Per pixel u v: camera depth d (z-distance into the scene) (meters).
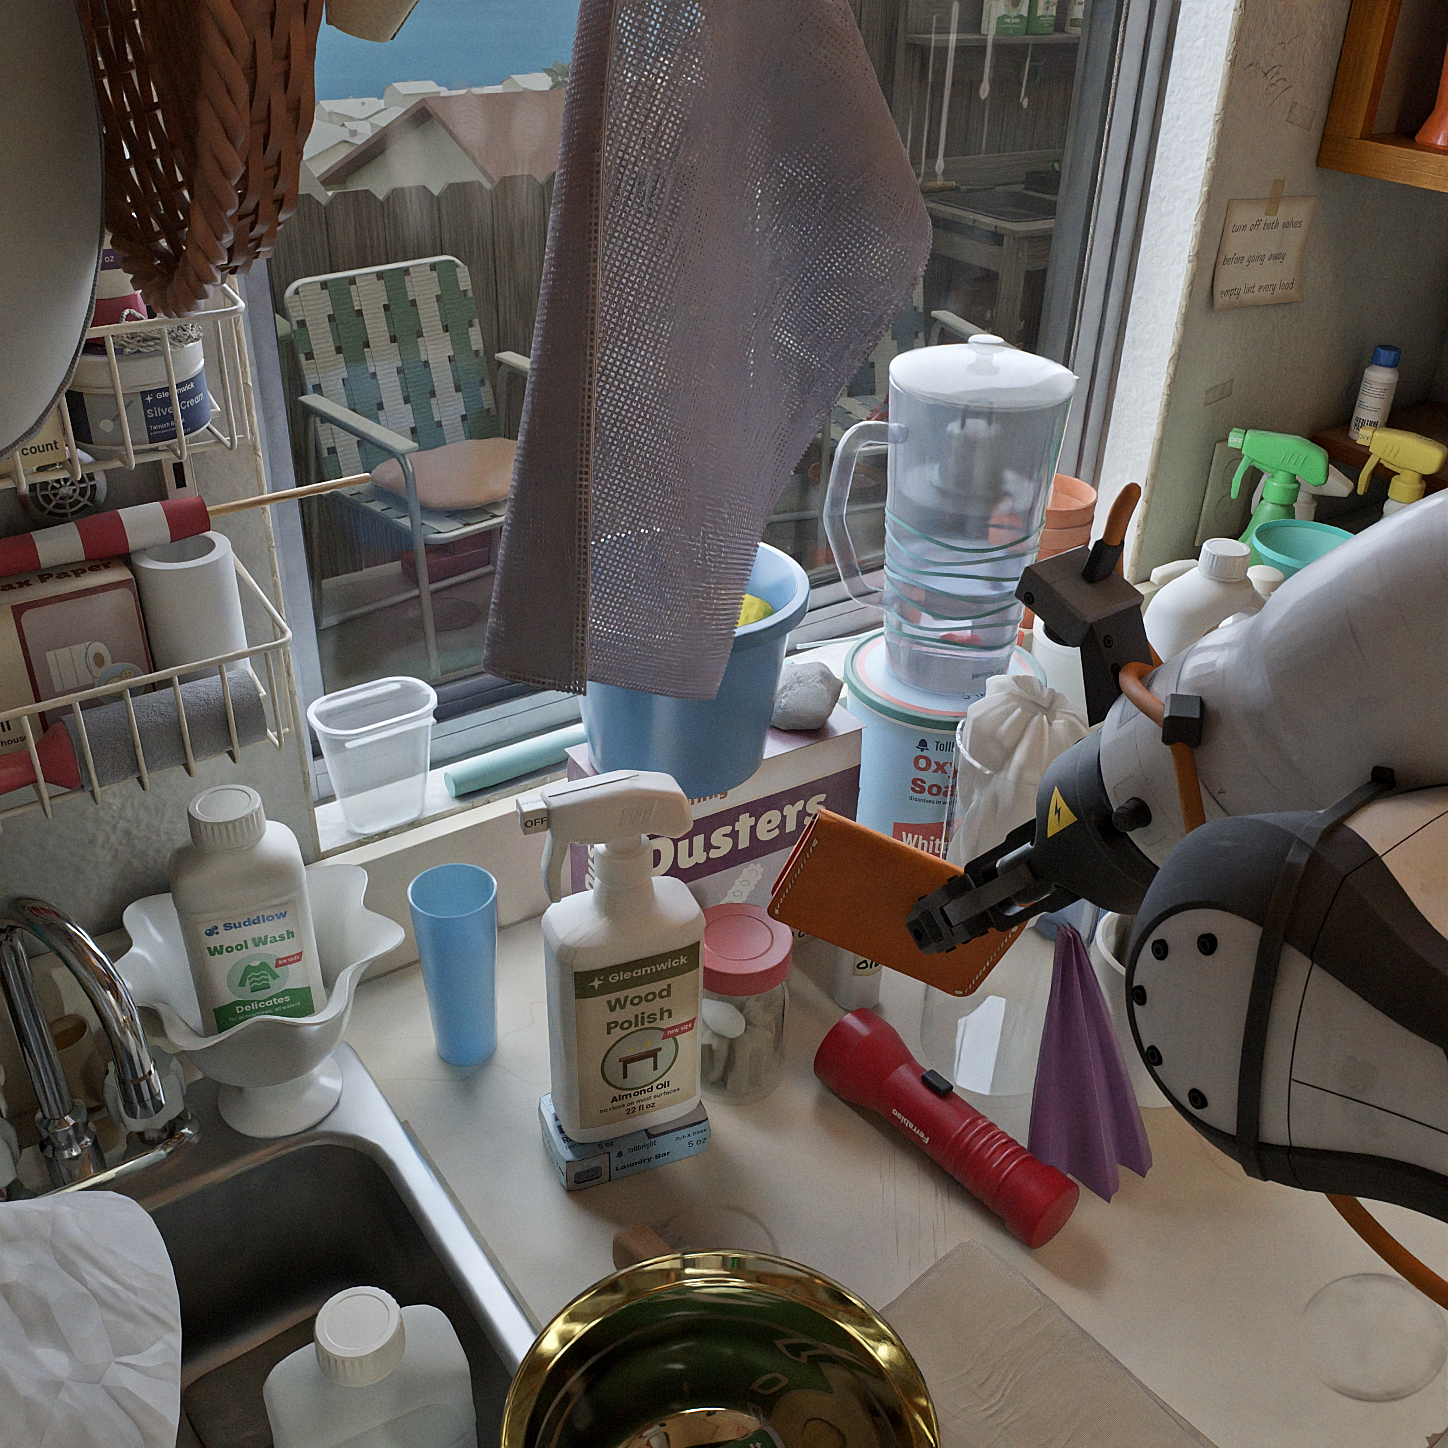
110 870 0.888
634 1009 0.810
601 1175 0.866
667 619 0.593
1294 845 0.353
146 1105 0.736
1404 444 1.339
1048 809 0.550
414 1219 0.847
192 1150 0.879
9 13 0.391
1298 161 1.266
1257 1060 0.344
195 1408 0.857
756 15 0.510
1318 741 0.423
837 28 0.514
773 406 0.609
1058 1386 0.726
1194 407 1.340
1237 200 1.238
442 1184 0.867
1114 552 0.530
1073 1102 0.868
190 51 0.447
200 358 0.691
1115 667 0.529
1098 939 0.923
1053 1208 0.816
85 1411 0.452
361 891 0.903
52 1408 0.440
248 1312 0.923
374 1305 0.663
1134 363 1.329
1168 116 1.219
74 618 0.732
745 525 0.627
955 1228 0.850
